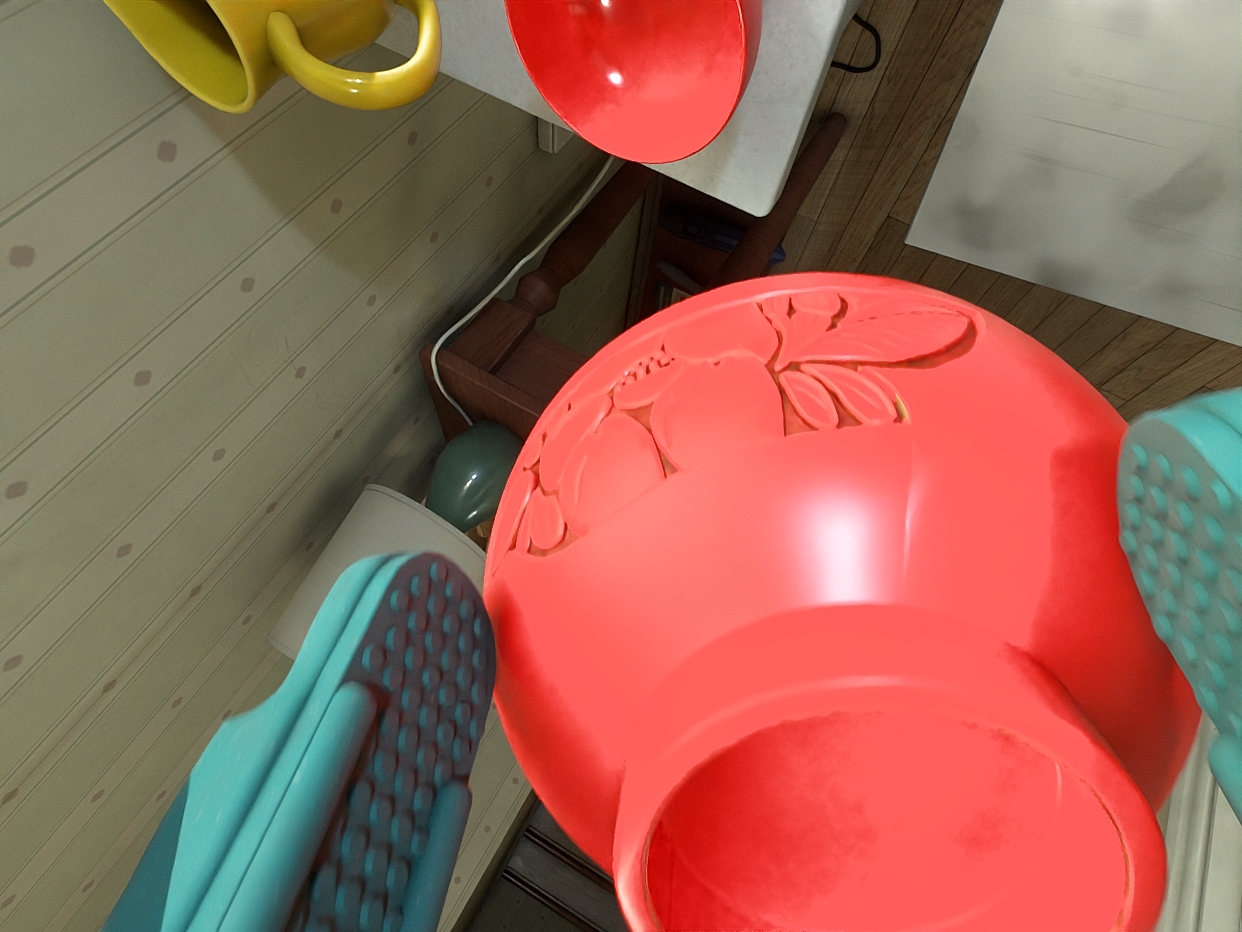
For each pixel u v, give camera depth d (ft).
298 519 2.642
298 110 1.702
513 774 5.003
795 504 0.257
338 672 0.242
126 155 1.381
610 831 0.314
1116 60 1.340
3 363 1.366
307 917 0.207
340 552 2.444
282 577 2.749
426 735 0.276
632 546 0.278
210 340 1.813
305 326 2.124
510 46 1.337
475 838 4.800
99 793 2.364
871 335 0.292
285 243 1.881
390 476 3.173
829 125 3.710
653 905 0.255
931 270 4.277
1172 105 1.351
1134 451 0.221
